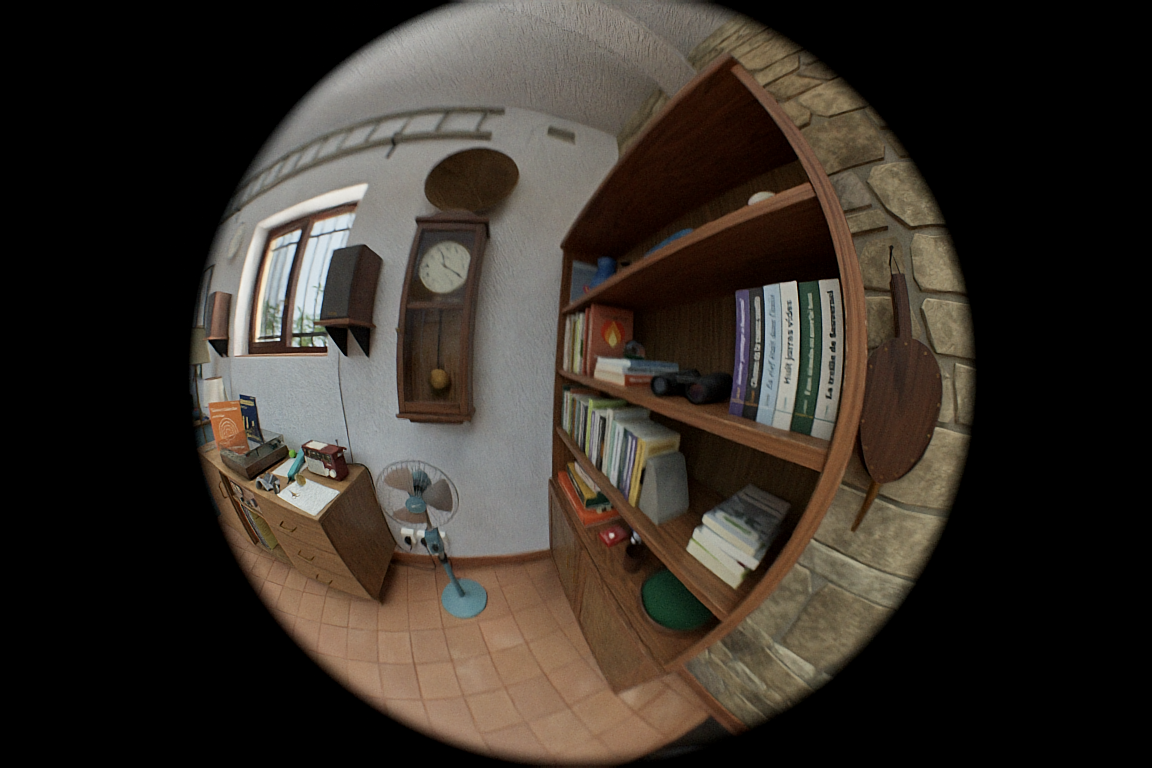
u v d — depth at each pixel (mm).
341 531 328
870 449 115
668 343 683
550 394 1006
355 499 493
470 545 900
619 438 508
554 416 981
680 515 382
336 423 580
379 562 471
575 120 819
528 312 925
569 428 870
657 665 150
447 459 840
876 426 111
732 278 343
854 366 78
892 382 88
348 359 601
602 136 918
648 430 479
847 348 83
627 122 792
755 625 184
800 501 238
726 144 223
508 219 824
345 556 282
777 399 183
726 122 165
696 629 210
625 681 180
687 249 280
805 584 142
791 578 182
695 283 417
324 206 386
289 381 410
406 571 647
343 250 395
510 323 900
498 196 757
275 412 341
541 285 931
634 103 621
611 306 743
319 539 218
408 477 507
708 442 509
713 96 115
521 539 1020
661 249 325
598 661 341
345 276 424
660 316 718
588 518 670
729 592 163
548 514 1070
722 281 371
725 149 238
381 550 533
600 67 359
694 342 575
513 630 518
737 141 201
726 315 464
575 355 810
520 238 862
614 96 584
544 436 1015
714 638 110
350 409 619
